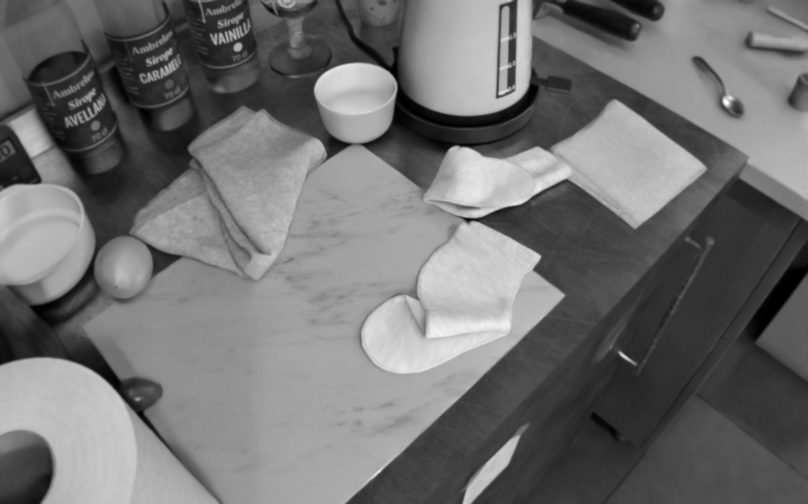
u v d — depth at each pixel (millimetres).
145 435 303
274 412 534
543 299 599
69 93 626
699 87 834
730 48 892
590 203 674
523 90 728
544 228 655
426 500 500
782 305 1464
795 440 1402
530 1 661
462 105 704
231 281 618
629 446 1417
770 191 742
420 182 697
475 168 670
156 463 303
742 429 1429
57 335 564
